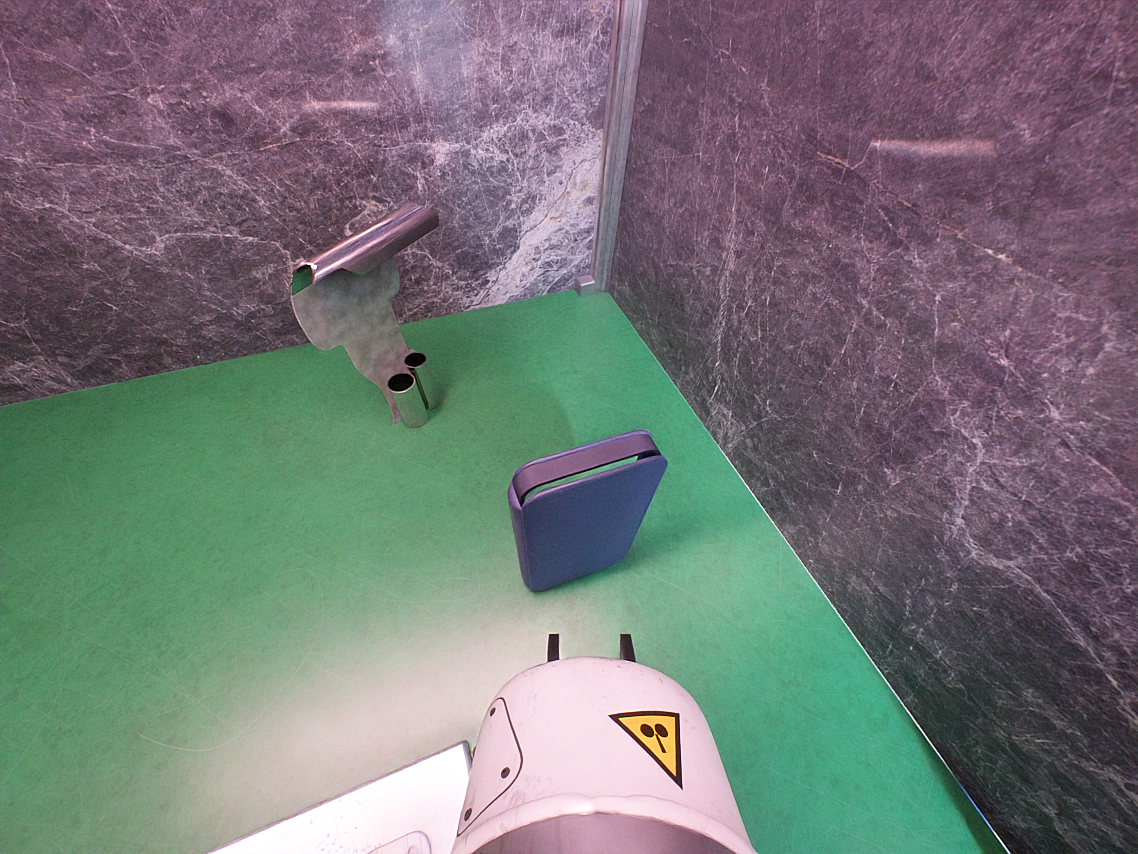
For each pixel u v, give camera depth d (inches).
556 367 17.30
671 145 13.11
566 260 19.18
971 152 6.45
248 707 10.12
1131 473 5.77
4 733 9.72
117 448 14.49
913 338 7.95
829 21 7.86
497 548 12.62
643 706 4.59
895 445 8.84
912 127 7.08
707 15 10.47
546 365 17.36
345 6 10.85
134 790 9.17
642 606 11.70
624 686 4.81
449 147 14.11
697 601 11.81
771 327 11.22
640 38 12.97
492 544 12.69
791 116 9.08
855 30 7.49
